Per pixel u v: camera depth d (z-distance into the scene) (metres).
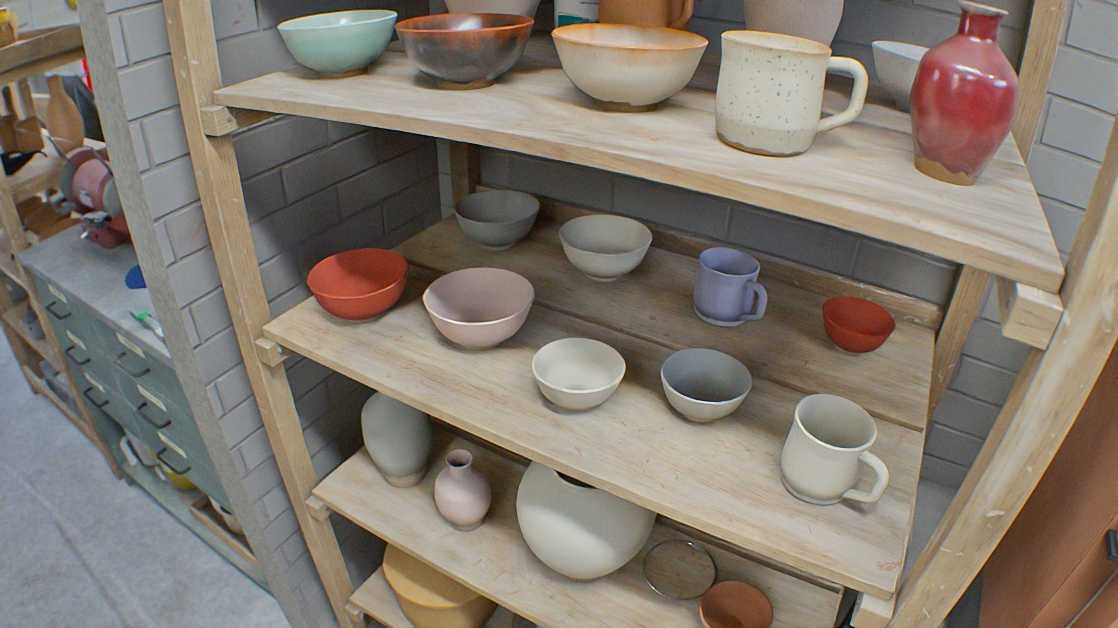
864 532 0.635
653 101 0.593
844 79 0.823
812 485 0.649
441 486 1.028
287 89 0.711
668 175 0.491
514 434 0.762
